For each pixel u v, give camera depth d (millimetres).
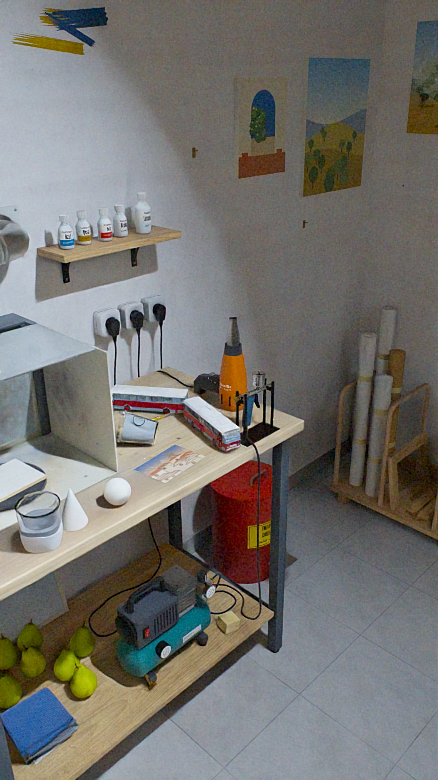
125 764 1812
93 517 1414
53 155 1699
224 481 2363
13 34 1539
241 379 1820
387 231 2790
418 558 2576
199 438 1722
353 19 2388
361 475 2919
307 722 1924
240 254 2319
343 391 2759
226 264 2282
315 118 2365
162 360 2195
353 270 2869
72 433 1666
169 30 1842
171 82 1897
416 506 2726
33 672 1832
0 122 1576
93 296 1918
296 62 2241
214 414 1702
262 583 2457
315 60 2276
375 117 2659
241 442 1692
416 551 2614
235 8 1986
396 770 1788
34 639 1914
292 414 2852
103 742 1676
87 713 1754
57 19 1603
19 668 1891
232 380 1813
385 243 2815
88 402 1561
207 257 2206
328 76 2349
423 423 2883
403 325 2877
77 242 1762
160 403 1831
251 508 2309
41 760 1633
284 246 2481
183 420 1814
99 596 2152
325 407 3033
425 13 2408
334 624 2269
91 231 1849
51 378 1653
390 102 2605
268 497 2310
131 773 1788
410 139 2595
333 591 2415
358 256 2865
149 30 1796
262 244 2388
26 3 1539
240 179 2211
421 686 2033
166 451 1661
